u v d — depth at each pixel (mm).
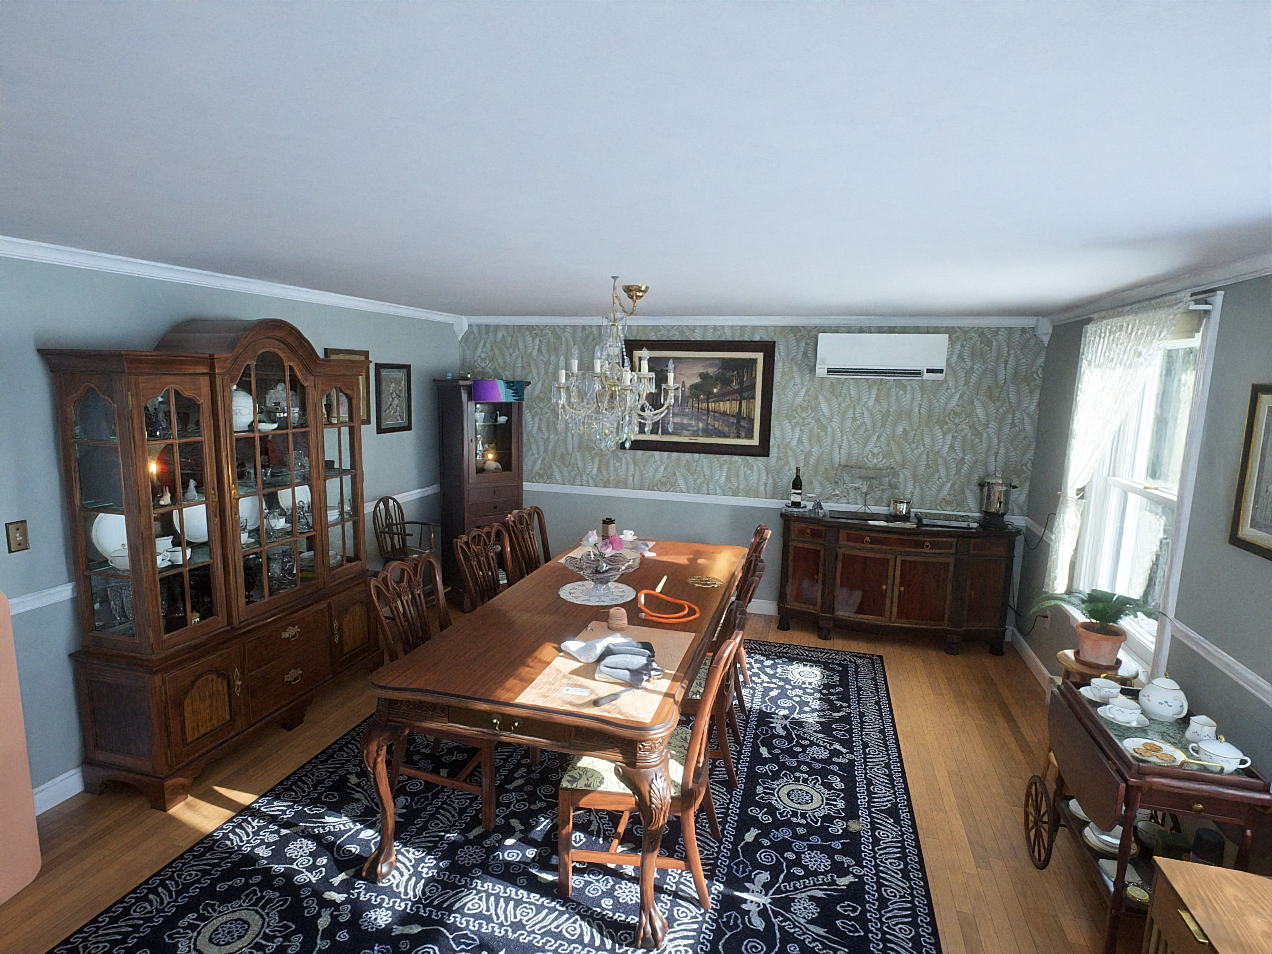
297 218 2133
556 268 3031
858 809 3006
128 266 3055
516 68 1045
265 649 3365
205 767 3211
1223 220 1873
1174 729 2303
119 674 2865
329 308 4327
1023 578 4867
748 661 4552
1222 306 2607
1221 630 2476
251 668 3288
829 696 4075
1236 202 1690
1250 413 2336
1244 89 1052
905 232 2129
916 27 895
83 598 2898
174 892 2437
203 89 1150
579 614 3116
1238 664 2345
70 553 2914
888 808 3018
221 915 2341
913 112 1178
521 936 2285
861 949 2265
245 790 3044
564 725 2247
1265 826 1974
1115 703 2366
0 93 1184
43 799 2857
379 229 2273
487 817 2805
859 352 4817
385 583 2960
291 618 3529
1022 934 2347
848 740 3582
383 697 2359
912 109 1165
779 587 5435
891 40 931
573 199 1824
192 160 1551
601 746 2218
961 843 2806
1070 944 2309
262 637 3342
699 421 5398
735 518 5449
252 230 2337
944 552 4658
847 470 4978
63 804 2914
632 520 5683
